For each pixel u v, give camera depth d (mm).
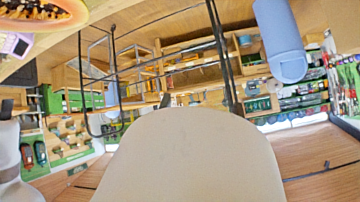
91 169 4391
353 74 2566
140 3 1530
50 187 3126
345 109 2873
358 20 796
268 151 59
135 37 2285
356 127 2656
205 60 2290
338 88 2924
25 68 912
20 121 2793
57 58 2257
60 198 3141
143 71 2568
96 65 2764
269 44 1701
